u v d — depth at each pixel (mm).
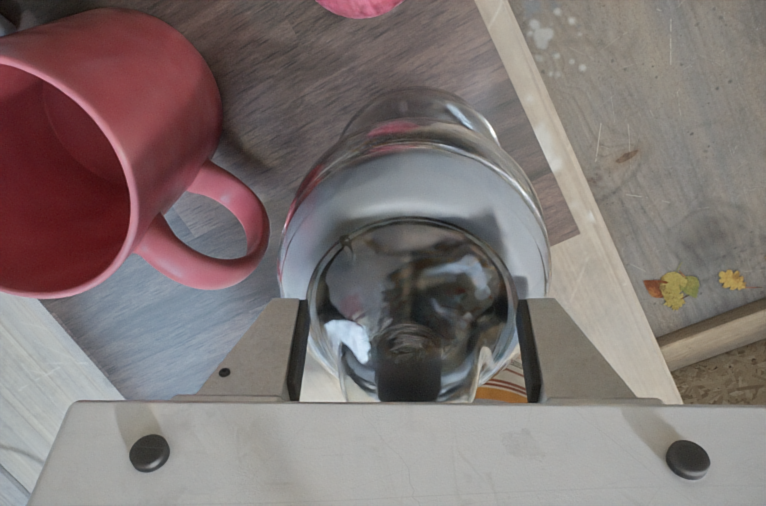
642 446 104
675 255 1234
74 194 284
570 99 1116
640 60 1079
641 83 1095
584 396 140
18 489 412
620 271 313
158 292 335
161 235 225
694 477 99
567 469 102
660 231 1214
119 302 339
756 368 1214
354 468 103
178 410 112
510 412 109
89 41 219
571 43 1074
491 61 271
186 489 102
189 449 107
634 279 1263
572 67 1091
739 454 102
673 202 1187
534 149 287
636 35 1062
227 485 102
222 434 108
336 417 110
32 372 367
